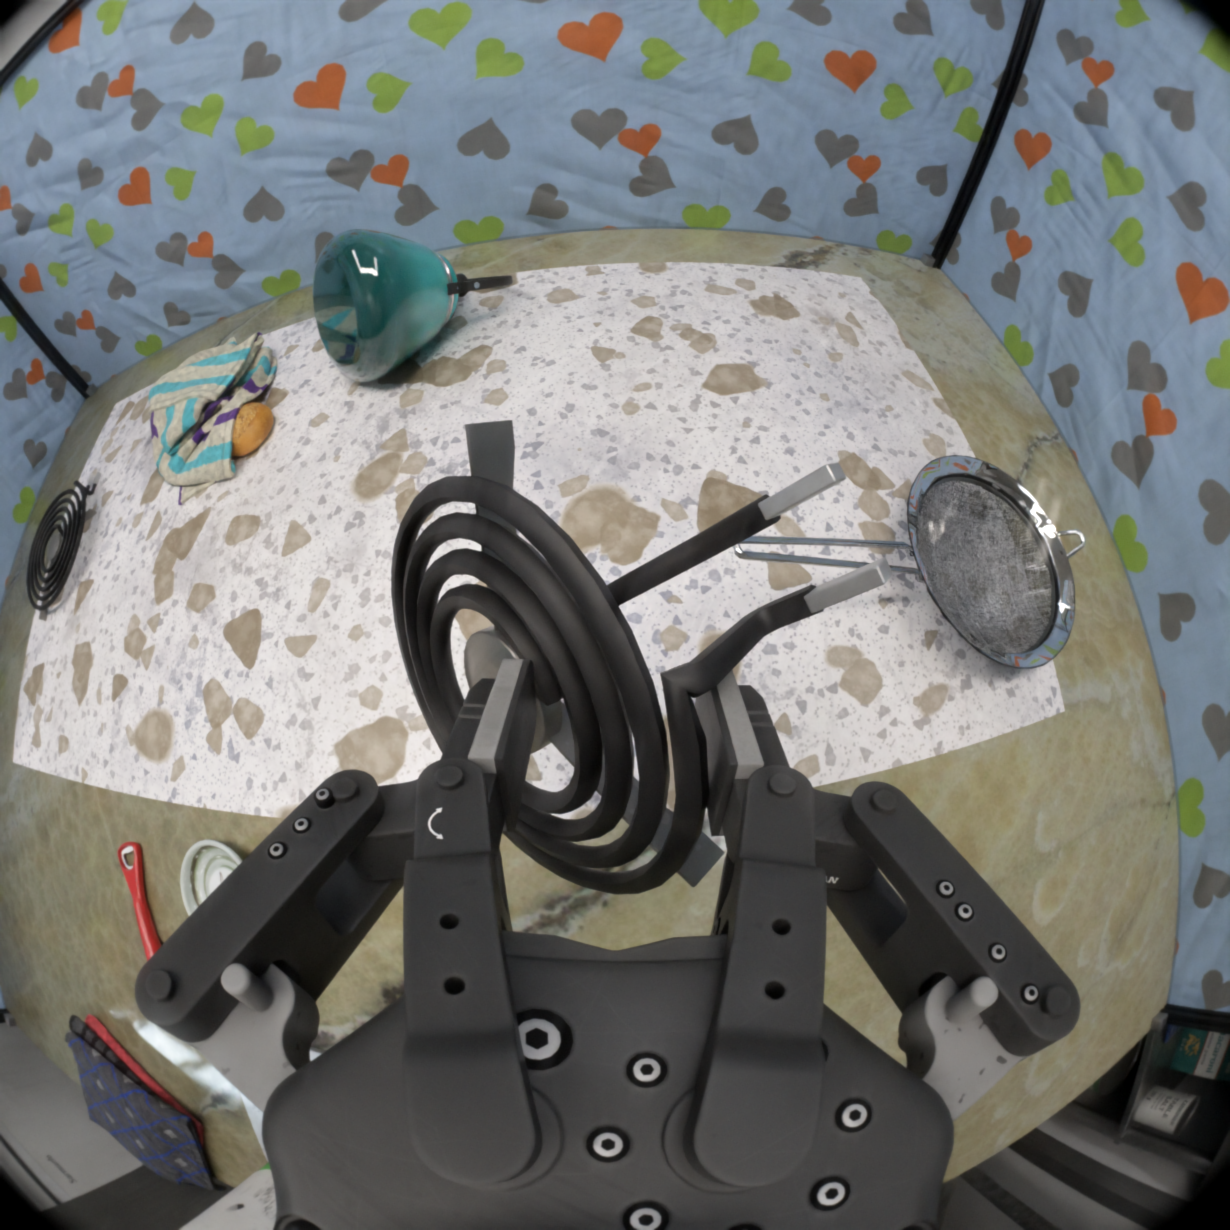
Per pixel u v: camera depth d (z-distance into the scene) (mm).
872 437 432
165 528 407
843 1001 251
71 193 208
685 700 92
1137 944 214
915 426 441
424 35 266
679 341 480
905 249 593
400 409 449
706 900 289
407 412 447
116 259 363
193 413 411
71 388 505
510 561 114
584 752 118
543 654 117
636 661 99
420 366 473
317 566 383
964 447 433
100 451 475
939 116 345
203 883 268
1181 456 263
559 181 507
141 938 229
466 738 95
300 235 490
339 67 272
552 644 115
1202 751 242
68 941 215
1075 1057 176
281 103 287
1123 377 321
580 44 314
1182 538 281
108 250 340
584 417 437
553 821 148
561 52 323
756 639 113
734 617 362
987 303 525
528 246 576
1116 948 220
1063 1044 189
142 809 294
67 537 371
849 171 475
